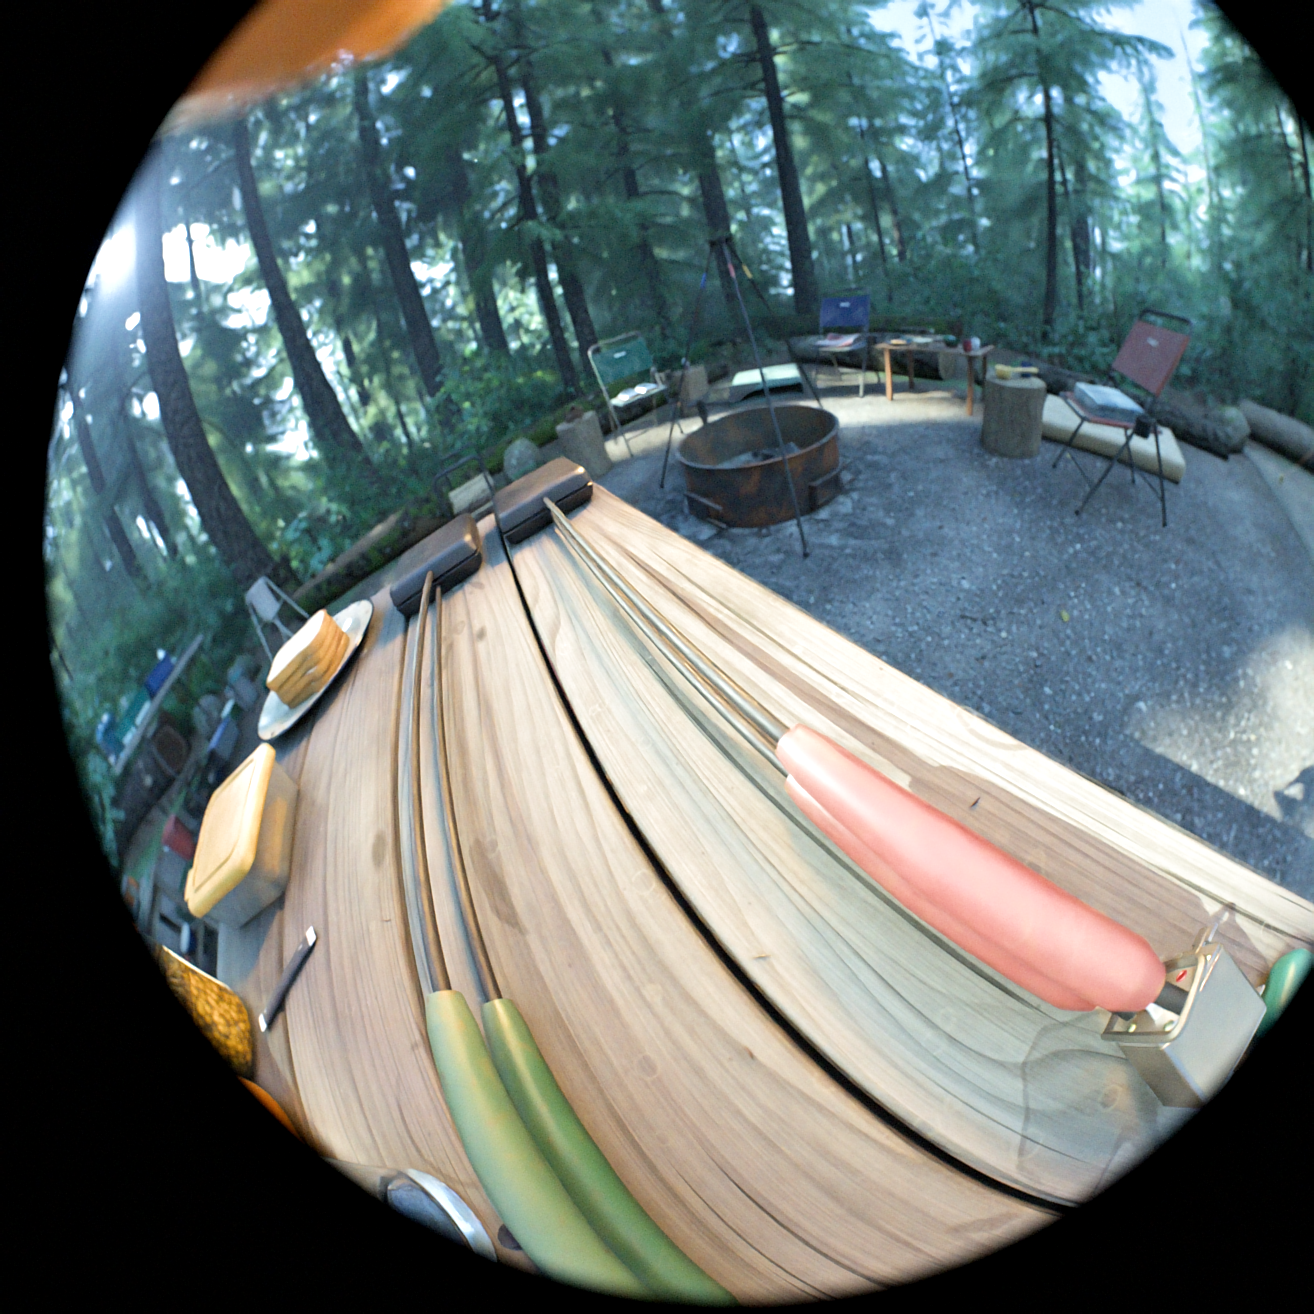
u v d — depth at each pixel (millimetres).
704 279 1573
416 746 155
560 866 138
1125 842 79
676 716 205
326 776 175
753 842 141
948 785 138
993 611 1072
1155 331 847
